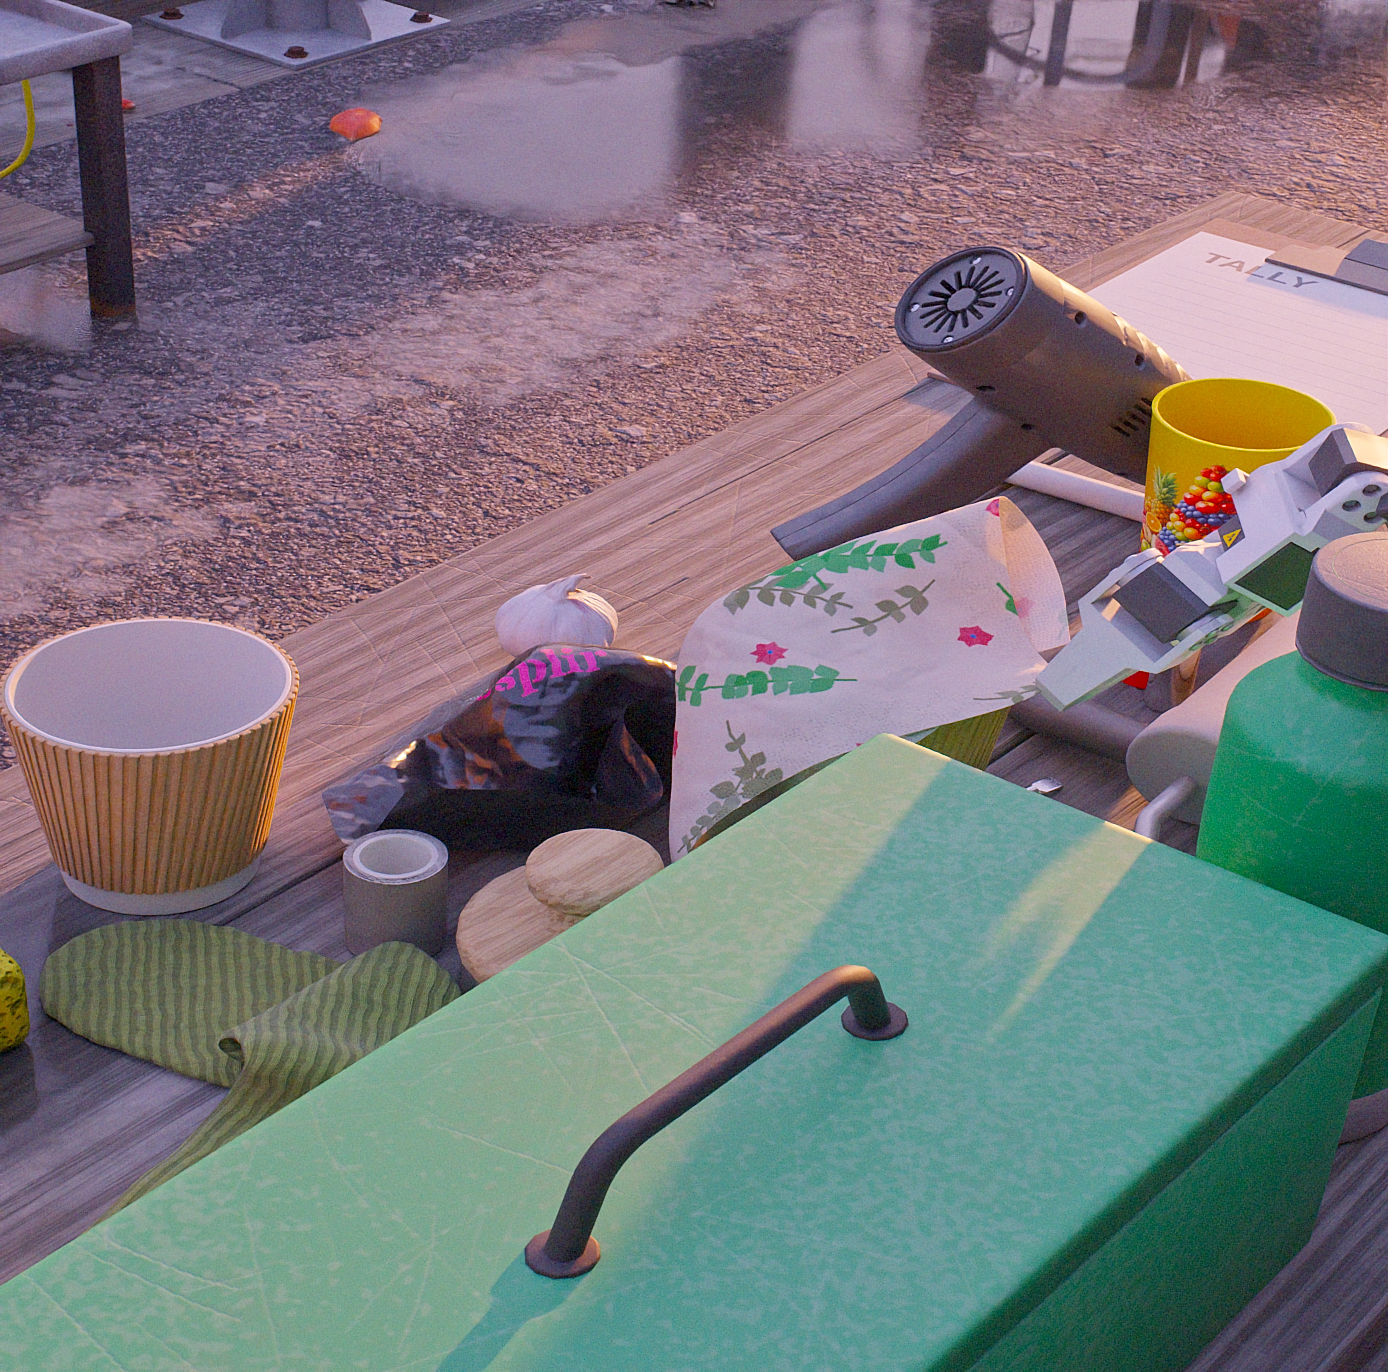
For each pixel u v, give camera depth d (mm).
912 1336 719
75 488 2863
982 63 4236
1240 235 1784
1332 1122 918
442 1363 700
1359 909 937
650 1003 833
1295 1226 940
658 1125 737
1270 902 899
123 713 1117
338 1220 743
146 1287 717
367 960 1043
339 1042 993
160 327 3219
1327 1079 889
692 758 1103
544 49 4167
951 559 1137
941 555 1137
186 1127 982
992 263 1302
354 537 2811
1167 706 1265
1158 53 4336
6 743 2444
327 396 3089
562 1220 730
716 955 855
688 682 1121
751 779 1075
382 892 1046
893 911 882
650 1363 705
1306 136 4050
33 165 3630
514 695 1147
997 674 1096
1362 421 1548
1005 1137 790
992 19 4432
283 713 1053
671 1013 829
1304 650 921
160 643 1107
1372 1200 989
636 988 839
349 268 3403
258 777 1064
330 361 3169
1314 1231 973
